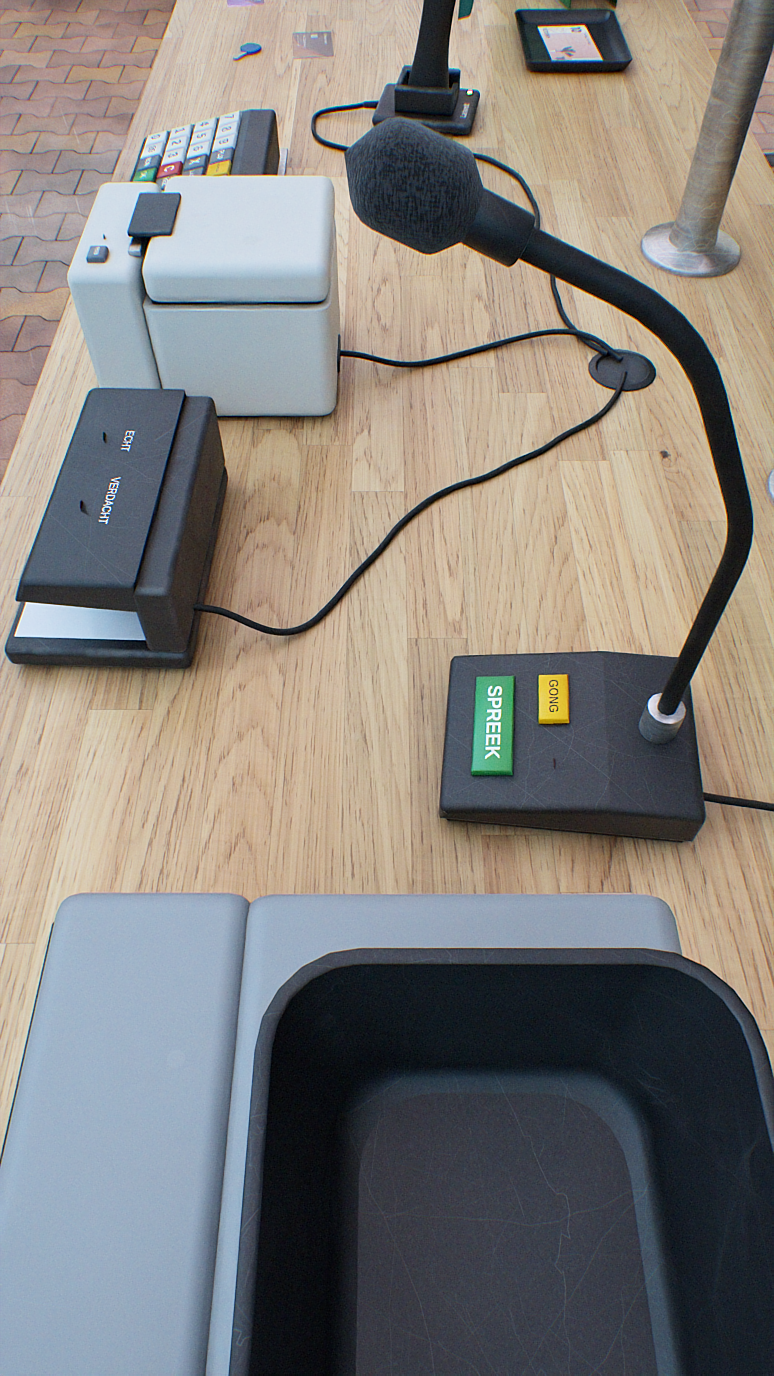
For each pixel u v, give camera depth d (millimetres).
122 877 521
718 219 877
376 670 608
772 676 605
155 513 575
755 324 843
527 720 547
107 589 537
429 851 531
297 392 736
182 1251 287
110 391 641
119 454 602
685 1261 271
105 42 3556
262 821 542
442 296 871
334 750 571
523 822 524
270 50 1218
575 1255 281
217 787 556
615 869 524
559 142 1059
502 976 276
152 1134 307
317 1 1322
